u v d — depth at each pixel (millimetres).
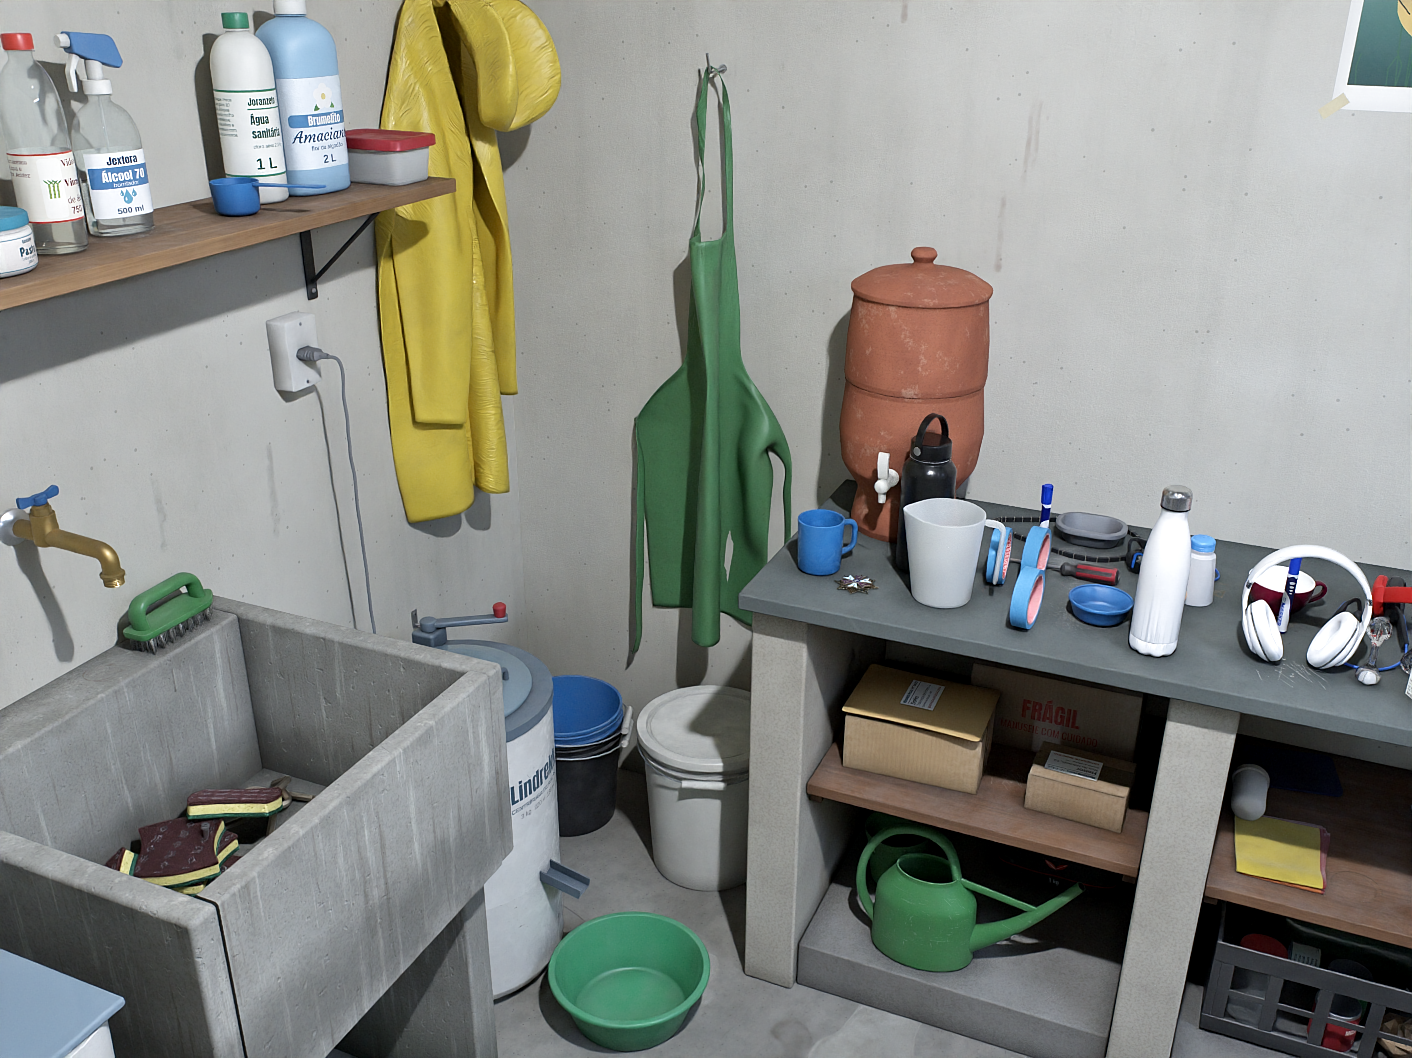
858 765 2345
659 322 2643
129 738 1863
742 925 2642
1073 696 2330
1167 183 2160
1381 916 2002
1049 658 1949
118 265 1544
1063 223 2251
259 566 2199
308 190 1957
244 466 2124
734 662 2893
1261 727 2455
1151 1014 2166
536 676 2360
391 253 2371
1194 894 2048
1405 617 2074
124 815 1879
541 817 2336
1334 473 2229
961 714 2279
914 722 2263
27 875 1471
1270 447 2255
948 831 2771
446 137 2348
